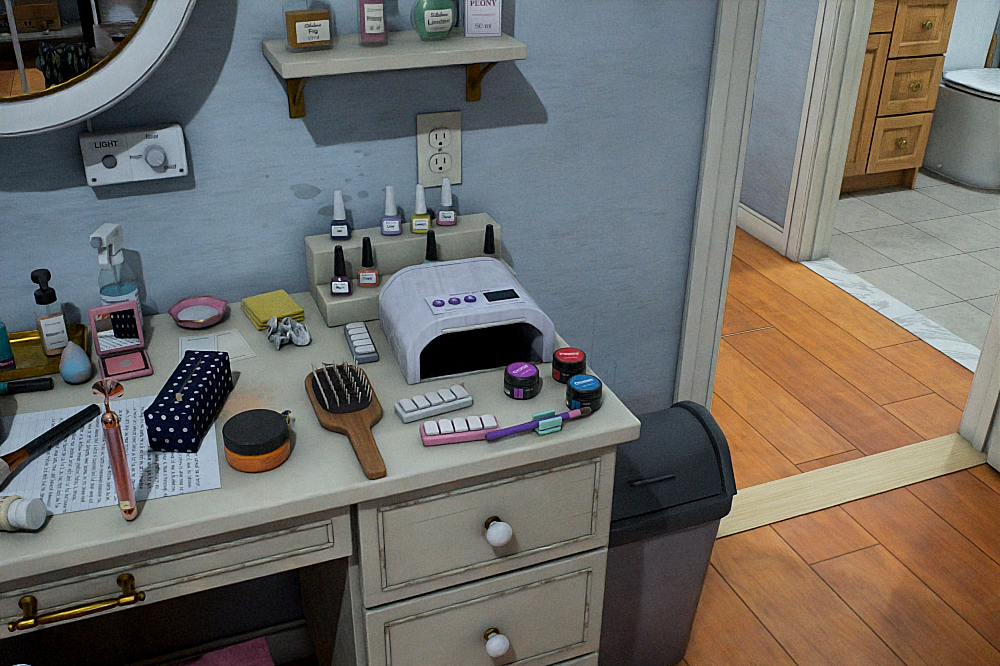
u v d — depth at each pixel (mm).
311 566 1512
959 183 4228
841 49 3112
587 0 1464
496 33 1347
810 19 3186
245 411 1112
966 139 4171
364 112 1414
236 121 1352
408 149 1465
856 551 2112
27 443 1118
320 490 1052
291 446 1123
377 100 1413
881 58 3748
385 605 1183
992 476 2356
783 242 3493
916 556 2099
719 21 1551
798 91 3304
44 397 1206
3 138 1250
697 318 1807
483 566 1207
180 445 1096
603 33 1498
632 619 1704
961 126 4159
